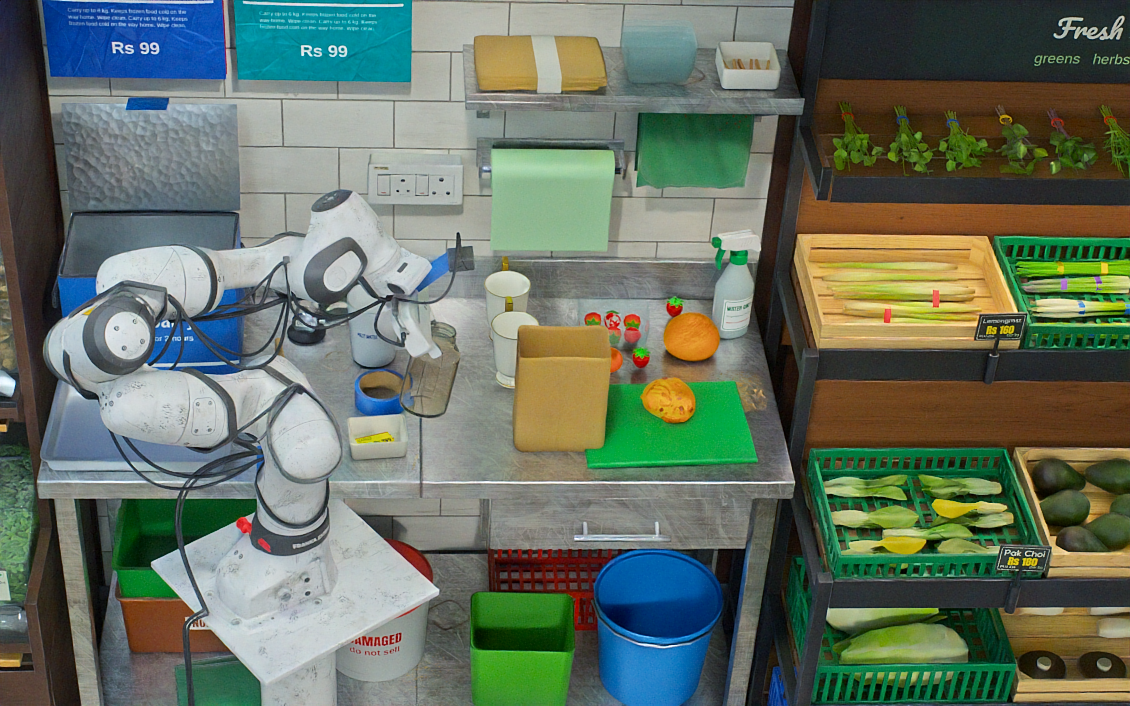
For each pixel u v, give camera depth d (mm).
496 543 3512
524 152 3582
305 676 3343
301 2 3377
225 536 3354
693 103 3381
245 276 3151
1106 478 3603
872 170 3452
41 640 3570
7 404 3434
